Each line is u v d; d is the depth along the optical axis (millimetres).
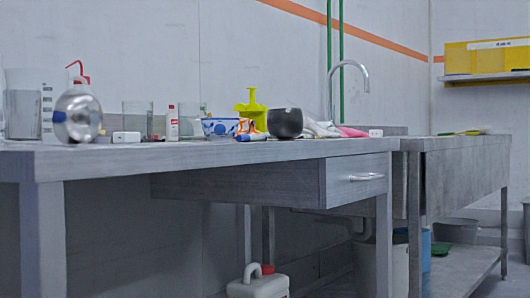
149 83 1823
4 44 1389
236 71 2241
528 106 4205
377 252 1840
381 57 3634
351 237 2391
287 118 1287
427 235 2926
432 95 4558
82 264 1596
